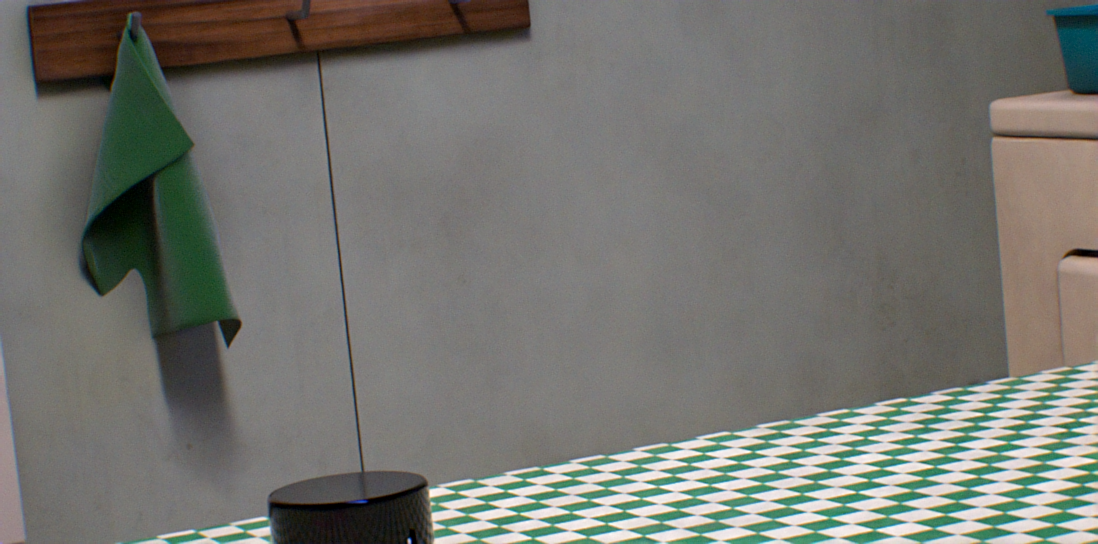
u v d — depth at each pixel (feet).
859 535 3.914
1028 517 3.914
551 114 8.516
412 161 8.327
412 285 8.353
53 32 7.763
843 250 9.000
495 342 8.484
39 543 7.900
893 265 9.086
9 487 7.326
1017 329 7.257
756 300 8.871
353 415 8.297
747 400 8.880
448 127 8.371
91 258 7.864
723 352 8.831
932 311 9.164
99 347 7.942
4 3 7.755
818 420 4.877
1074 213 6.944
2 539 7.326
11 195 7.801
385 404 8.340
